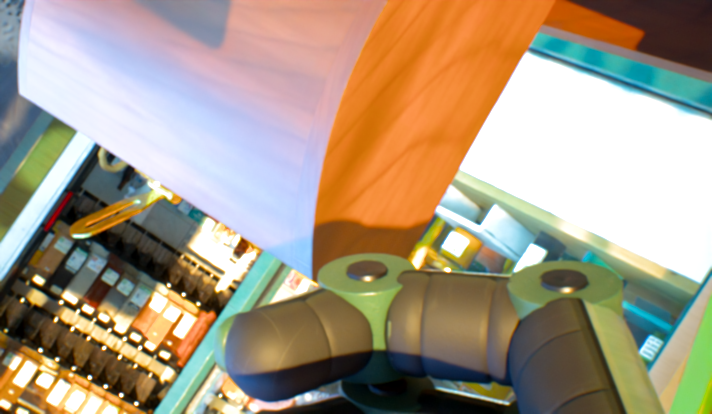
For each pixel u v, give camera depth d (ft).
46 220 22.313
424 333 0.620
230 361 0.617
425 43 1.186
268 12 1.287
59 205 22.334
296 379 0.612
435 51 1.192
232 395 25.673
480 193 11.023
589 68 10.609
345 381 0.651
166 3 1.438
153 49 1.438
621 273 10.363
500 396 21.378
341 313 0.624
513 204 10.668
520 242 11.222
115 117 1.503
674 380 8.427
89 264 23.500
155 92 1.424
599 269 0.624
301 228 1.194
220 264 26.524
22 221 16.576
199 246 26.188
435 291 0.623
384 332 0.630
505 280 0.621
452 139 1.219
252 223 1.266
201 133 1.341
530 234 11.250
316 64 1.203
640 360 0.565
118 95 1.495
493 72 1.222
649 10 1.710
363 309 0.627
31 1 1.711
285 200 1.214
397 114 1.189
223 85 1.315
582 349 0.556
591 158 10.410
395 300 0.627
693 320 8.507
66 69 1.612
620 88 10.552
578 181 10.384
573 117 10.701
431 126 1.206
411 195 1.213
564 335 0.570
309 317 0.618
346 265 0.652
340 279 0.639
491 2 1.205
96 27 1.554
